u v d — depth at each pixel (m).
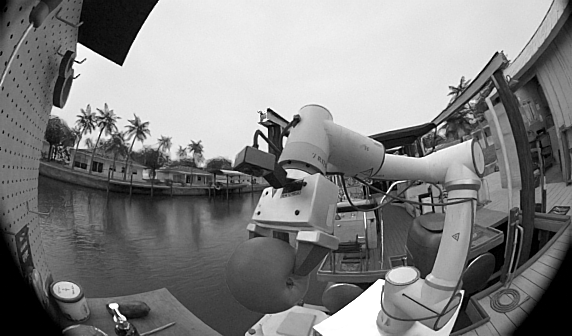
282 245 0.133
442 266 0.171
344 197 3.608
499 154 1.558
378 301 0.318
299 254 0.115
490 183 1.995
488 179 2.326
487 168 2.769
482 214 1.149
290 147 0.232
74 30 0.115
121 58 0.348
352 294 1.185
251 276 0.098
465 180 0.233
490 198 1.386
